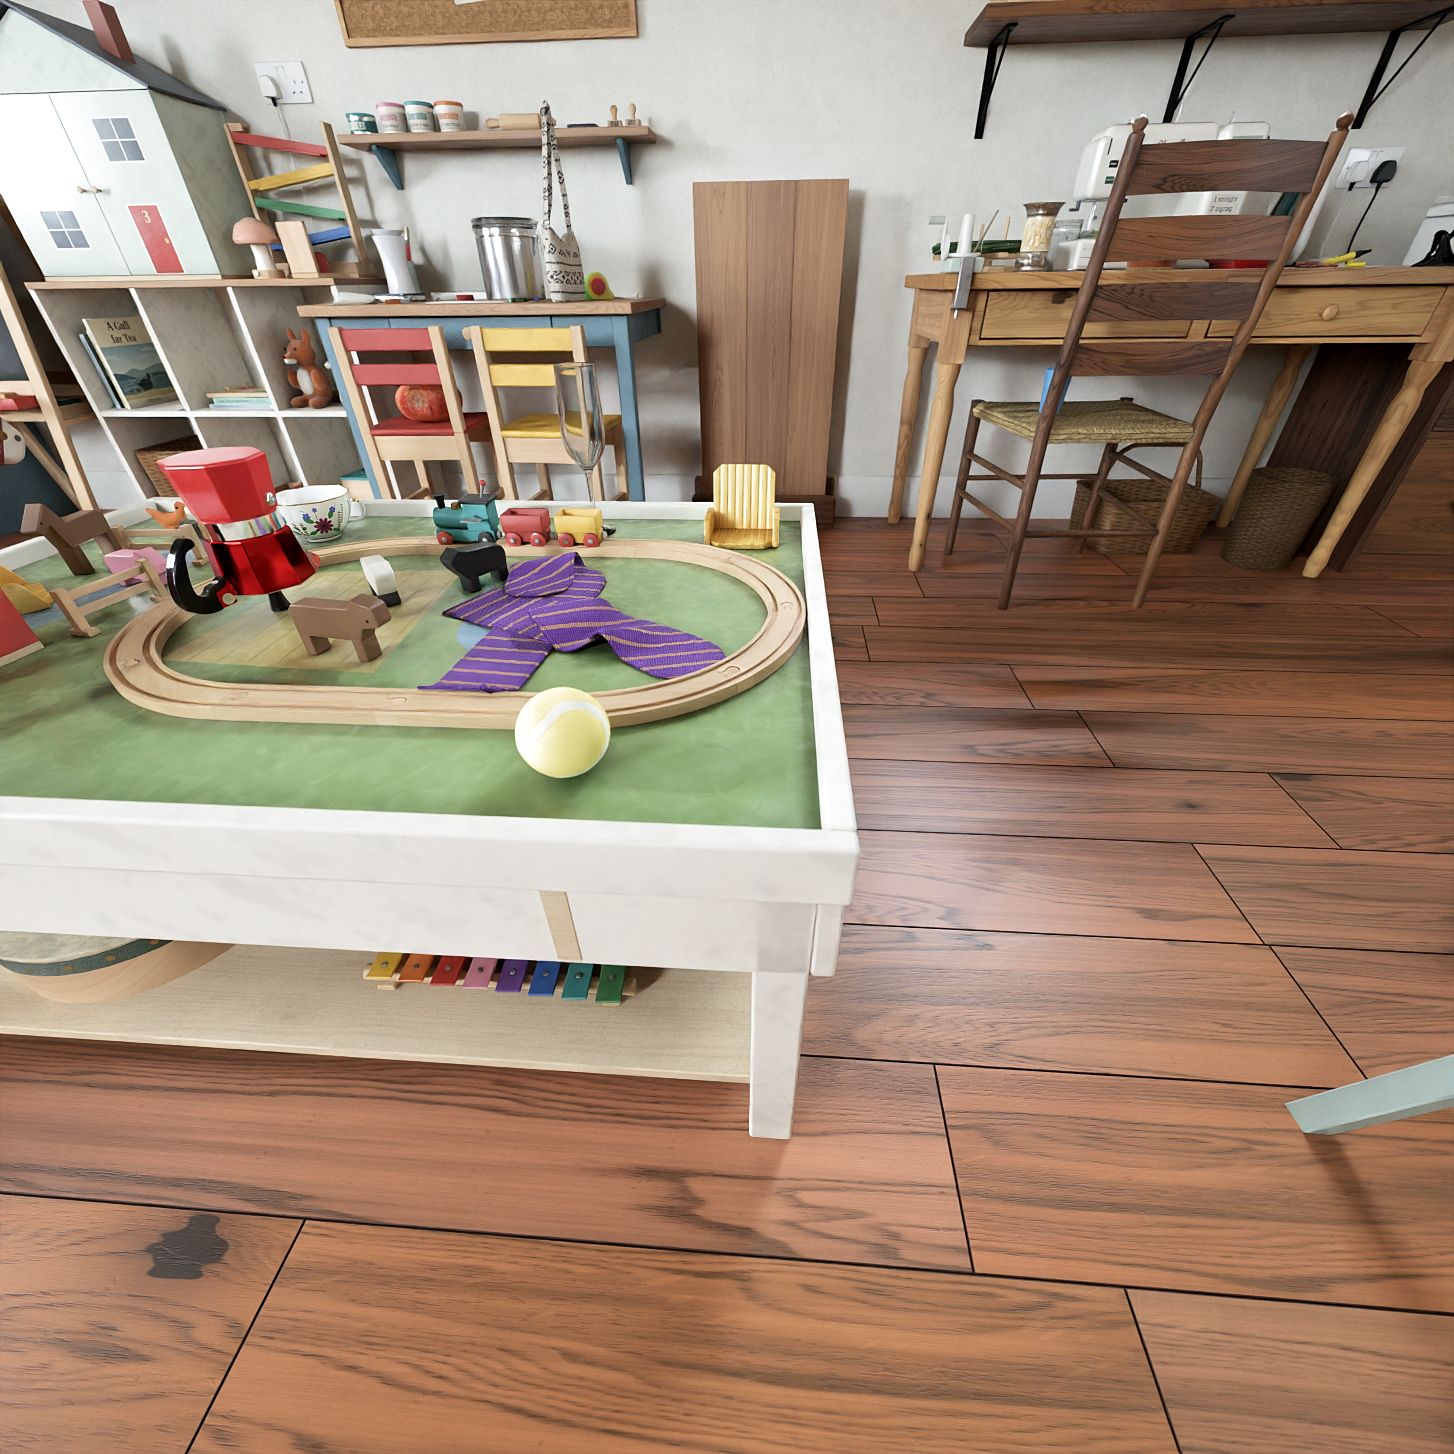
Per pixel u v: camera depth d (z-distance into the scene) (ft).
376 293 6.563
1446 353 5.058
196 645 2.147
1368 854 3.249
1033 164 5.985
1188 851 3.279
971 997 2.627
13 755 1.650
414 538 2.920
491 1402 1.690
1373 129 5.693
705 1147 2.183
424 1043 2.106
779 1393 1.698
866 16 5.504
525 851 1.308
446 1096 2.329
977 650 5.071
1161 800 3.599
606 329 5.494
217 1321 1.829
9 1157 2.180
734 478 2.935
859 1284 1.881
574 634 2.124
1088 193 5.250
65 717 1.794
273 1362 1.758
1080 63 5.580
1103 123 5.790
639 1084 2.356
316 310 5.463
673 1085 2.352
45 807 1.375
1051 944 2.831
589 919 1.539
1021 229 6.268
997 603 5.798
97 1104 2.319
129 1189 2.099
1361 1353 1.749
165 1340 1.797
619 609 2.347
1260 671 4.755
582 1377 1.727
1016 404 5.836
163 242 5.977
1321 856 3.241
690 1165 2.139
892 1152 2.164
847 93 5.792
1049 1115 2.254
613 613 2.248
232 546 2.120
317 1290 1.883
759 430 7.152
